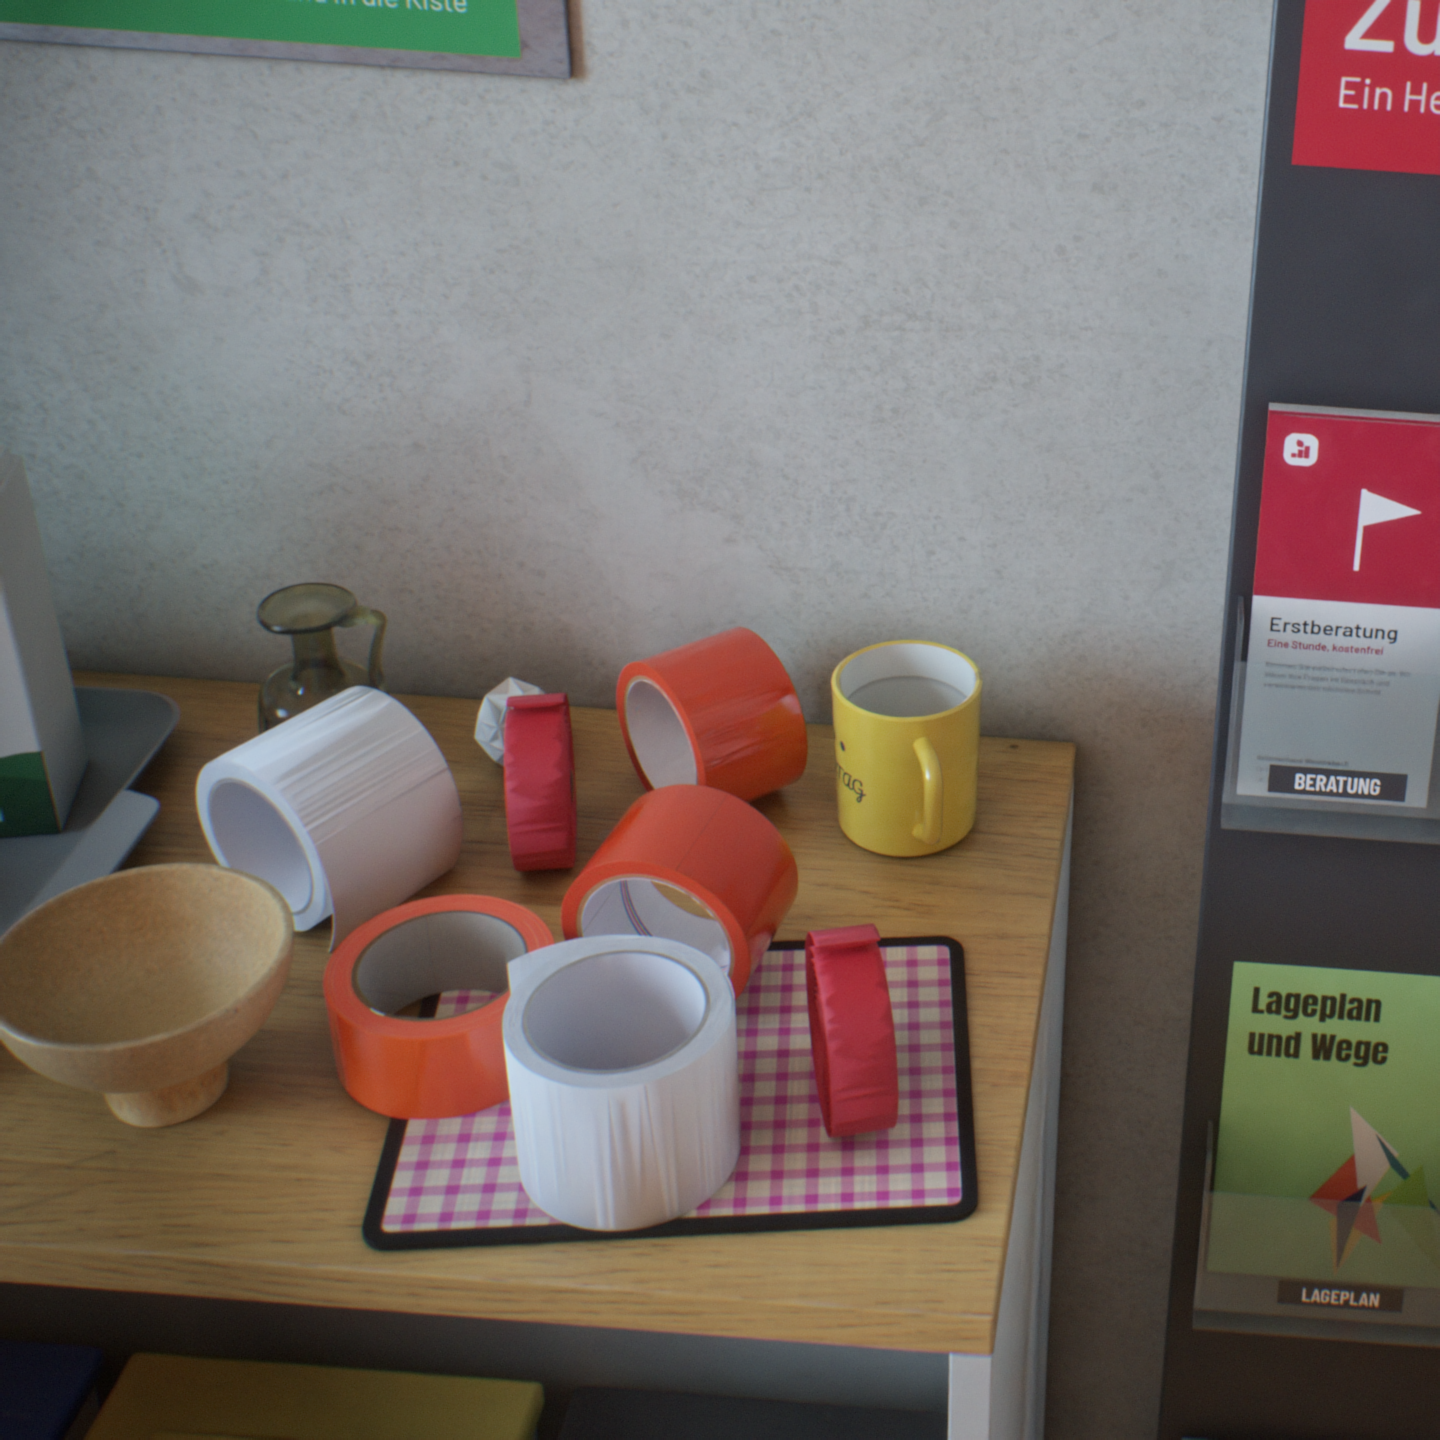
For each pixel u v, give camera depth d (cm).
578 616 128.2
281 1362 146.5
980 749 129.3
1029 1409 133.7
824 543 125.0
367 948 102.5
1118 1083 144.2
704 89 112.1
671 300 118.0
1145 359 118.4
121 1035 99.3
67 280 119.0
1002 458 121.8
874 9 109.7
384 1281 92.6
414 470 123.9
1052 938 119.1
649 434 122.0
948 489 122.9
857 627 127.7
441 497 124.6
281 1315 157.4
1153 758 131.3
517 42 110.8
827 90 111.8
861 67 111.2
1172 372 118.7
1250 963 116.9
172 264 118.3
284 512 125.6
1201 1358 126.5
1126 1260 152.2
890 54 110.8
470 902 105.9
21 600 111.6
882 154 113.4
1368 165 101.2
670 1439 142.8
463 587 127.5
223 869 102.4
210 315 119.7
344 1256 92.9
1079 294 116.7
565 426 122.0
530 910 105.6
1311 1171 121.4
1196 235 114.8
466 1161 97.6
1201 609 126.0
